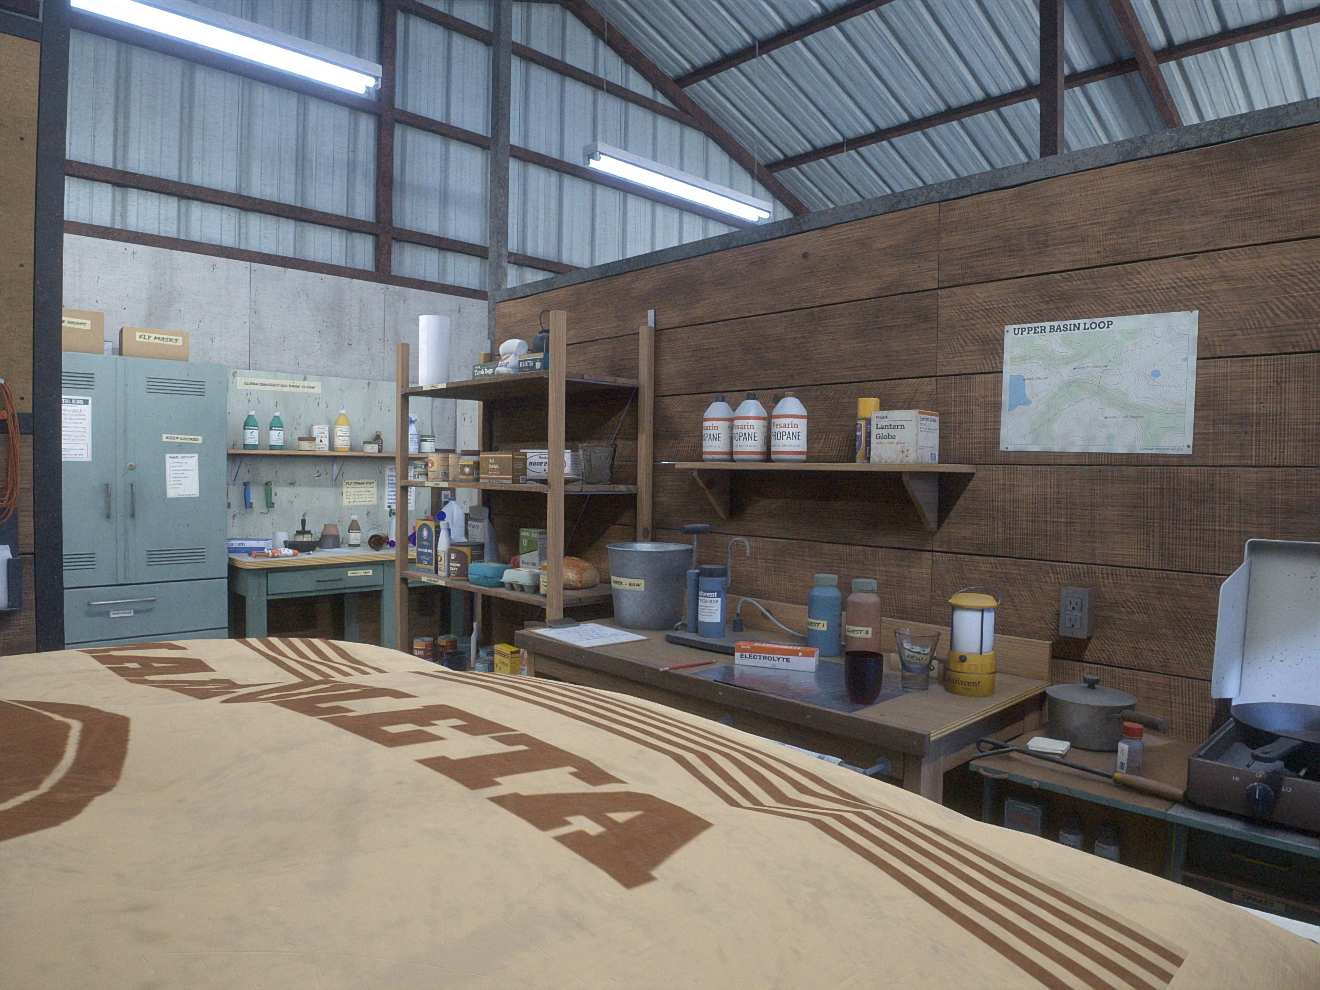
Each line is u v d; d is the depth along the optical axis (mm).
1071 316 1916
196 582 3925
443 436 5351
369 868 89
